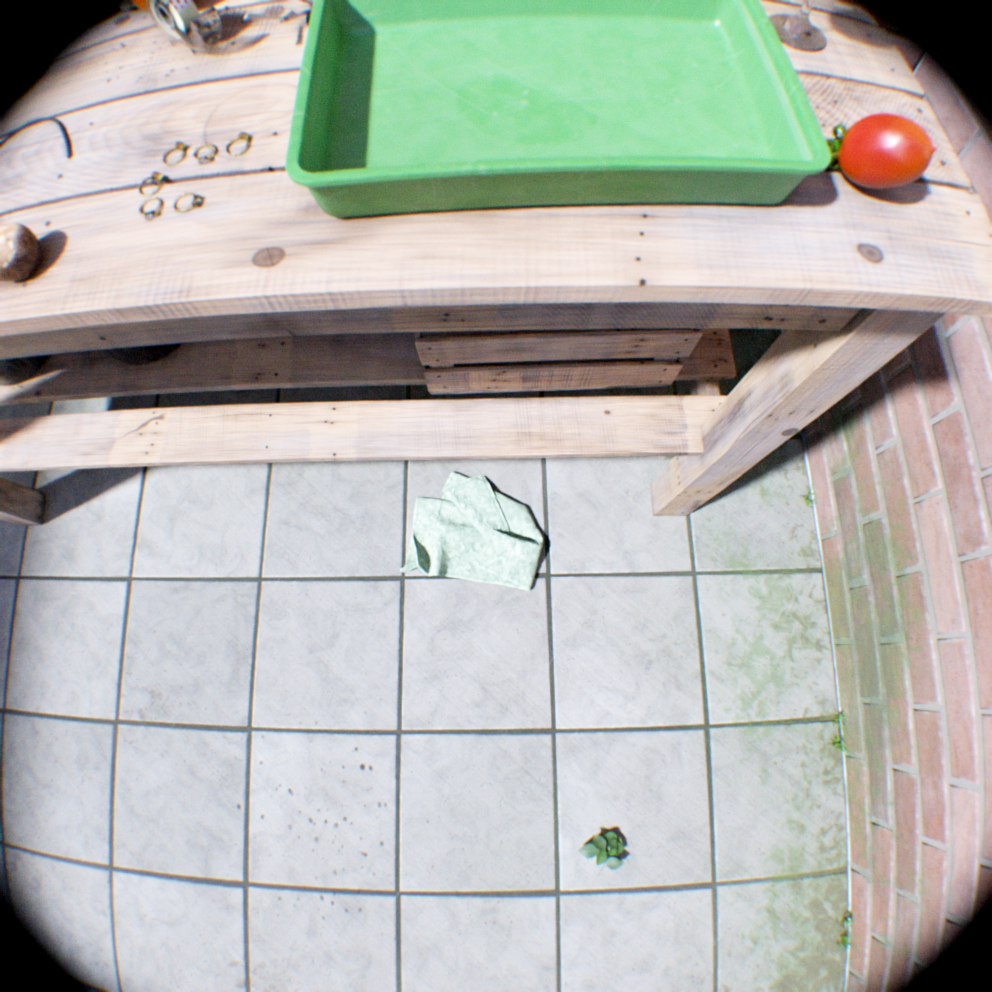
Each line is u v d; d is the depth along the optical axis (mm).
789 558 1142
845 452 1048
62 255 389
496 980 948
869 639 972
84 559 1164
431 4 422
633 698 1077
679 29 436
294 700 1085
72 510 1194
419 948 965
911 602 858
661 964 949
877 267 373
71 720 1078
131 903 981
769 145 392
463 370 827
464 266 375
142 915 975
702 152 395
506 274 373
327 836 1020
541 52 427
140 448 884
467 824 1024
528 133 401
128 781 1045
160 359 923
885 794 897
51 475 1216
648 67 421
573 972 949
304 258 380
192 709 1084
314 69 370
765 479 1187
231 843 1017
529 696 1083
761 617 1112
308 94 359
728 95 412
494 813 1028
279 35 448
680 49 428
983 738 684
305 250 382
